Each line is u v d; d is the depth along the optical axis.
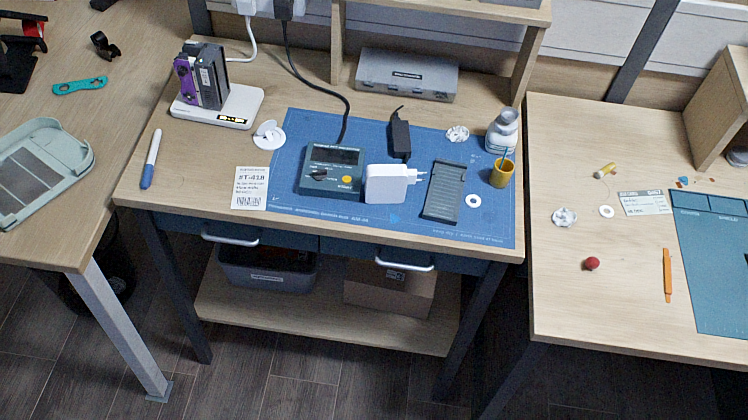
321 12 1.184
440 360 1.691
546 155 1.158
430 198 1.032
